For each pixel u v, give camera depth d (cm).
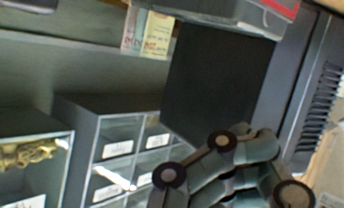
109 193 78.0
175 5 31.3
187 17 40.4
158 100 96.3
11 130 57.4
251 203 16.3
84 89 83.3
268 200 14.3
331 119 356.5
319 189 366.5
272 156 13.9
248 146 13.7
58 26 71.5
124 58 91.3
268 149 13.7
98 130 68.1
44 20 68.4
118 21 85.0
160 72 106.8
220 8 27.8
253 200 16.3
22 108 70.1
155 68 104.0
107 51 83.1
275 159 15.1
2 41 62.8
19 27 64.6
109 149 72.7
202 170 13.1
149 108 83.9
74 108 71.4
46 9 14.3
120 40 87.8
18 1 13.3
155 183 12.6
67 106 72.8
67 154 65.8
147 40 73.6
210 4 28.5
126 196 84.7
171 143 94.4
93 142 68.2
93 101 76.8
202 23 40.5
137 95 95.8
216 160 13.4
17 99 69.3
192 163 13.1
